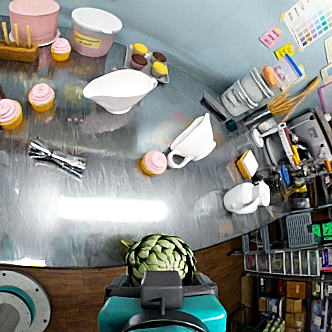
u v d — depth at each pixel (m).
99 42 0.368
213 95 0.746
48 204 0.243
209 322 0.069
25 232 0.200
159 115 0.478
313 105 0.956
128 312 0.076
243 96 0.669
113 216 0.306
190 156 0.426
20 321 0.424
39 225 0.220
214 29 0.528
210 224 0.440
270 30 0.483
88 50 0.383
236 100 0.707
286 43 0.526
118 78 0.369
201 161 0.510
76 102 0.341
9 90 0.246
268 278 1.367
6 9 0.280
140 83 0.412
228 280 1.508
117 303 0.086
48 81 0.311
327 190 1.090
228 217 0.495
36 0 0.243
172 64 0.727
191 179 0.459
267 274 1.475
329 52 0.488
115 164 0.349
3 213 0.187
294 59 0.604
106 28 0.339
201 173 0.491
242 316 1.403
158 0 0.411
